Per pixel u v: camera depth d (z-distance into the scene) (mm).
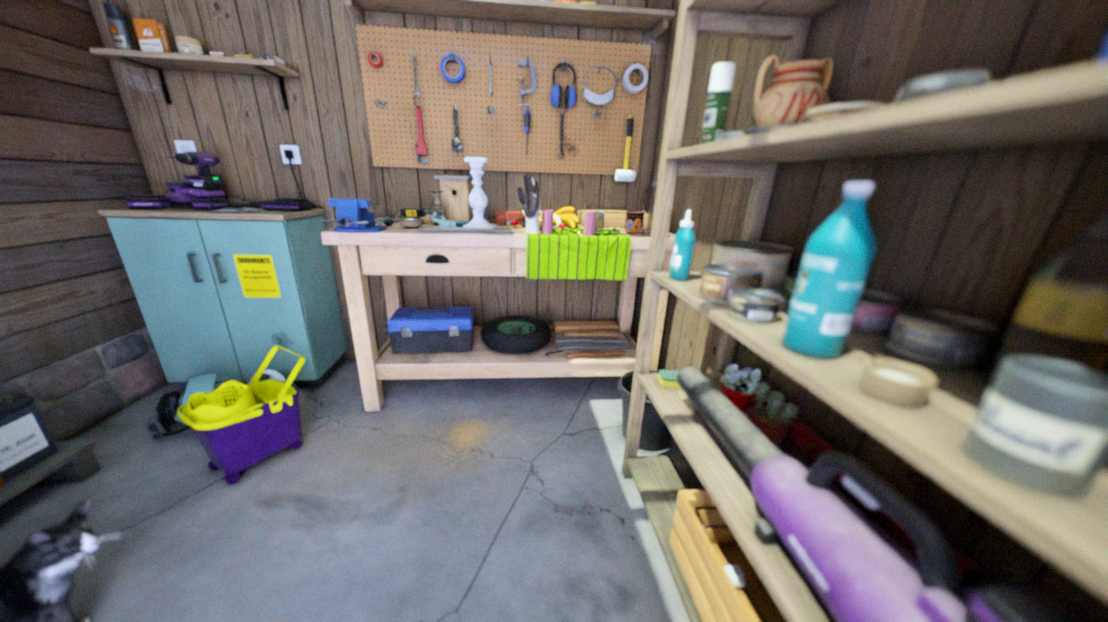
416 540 1159
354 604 983
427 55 1759
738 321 735
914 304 712
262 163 1879
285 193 1935
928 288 686
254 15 1677
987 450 357
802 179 981
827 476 590
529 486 1376
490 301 2227
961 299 636
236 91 1768
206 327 1761
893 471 749
